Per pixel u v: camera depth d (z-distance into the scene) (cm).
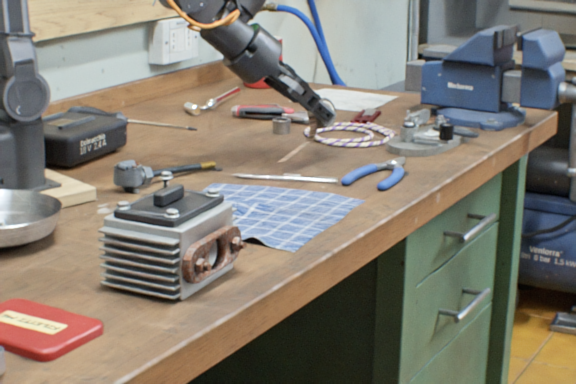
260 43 143.1
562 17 324.0
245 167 150.3
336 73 251.9
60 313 95.6
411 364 165.6
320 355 165.1
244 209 129.2
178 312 99.1
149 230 101.2
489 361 203.4
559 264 311.9
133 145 162.4
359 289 158.7
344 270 119.3
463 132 165.8
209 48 215.1
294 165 151.7
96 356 89.3
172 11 197.1
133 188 137.3
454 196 147.9
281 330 167.7
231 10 141.8
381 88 279.1
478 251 186.8
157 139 166.3
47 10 167.2
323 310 162.8
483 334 197.5
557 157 314.7
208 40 142.7
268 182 142.9
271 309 105.5
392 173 145.0
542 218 315.9
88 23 176.6
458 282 179.6
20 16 125.4
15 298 99.0
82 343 91.3
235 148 161.1
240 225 124.4
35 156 130.3
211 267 105.7
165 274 101.1
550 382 284.1
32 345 88.7
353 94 203.5
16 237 112.0
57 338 90.2
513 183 192.5
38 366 87.0
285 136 169.1
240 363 173.5
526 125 179.7
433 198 140.7
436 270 169.4
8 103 125.6
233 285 106.0
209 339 96.0
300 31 247.2
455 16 321.9
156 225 101.1
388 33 290.7
